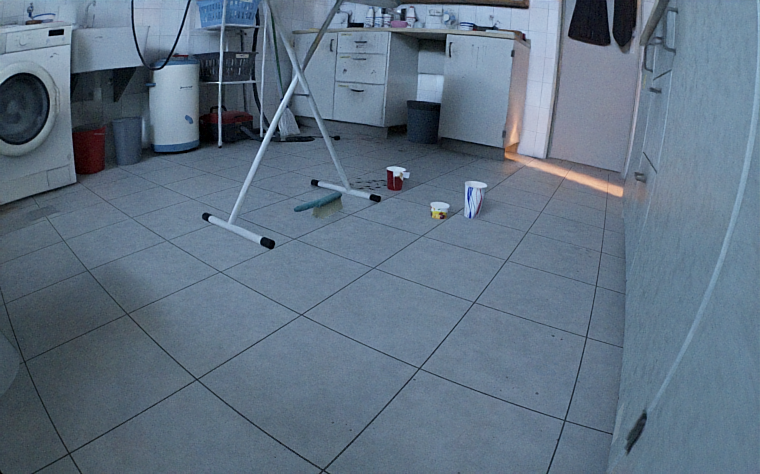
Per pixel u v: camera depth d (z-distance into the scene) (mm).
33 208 1292
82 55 1543
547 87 2823
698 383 233
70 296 794
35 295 757
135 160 2048
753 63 221
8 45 1071
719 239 285
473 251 1282
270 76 3316
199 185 1732
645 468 261
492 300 1002
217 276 1004
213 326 803
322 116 3349
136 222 1277
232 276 1014
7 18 1275
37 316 685
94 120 2055
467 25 2860
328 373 713
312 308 916
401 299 985
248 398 624
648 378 394
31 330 634
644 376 416
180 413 558
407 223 1474
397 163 2377
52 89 1338
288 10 3239
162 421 531
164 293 892
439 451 552
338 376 708
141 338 718
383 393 675
